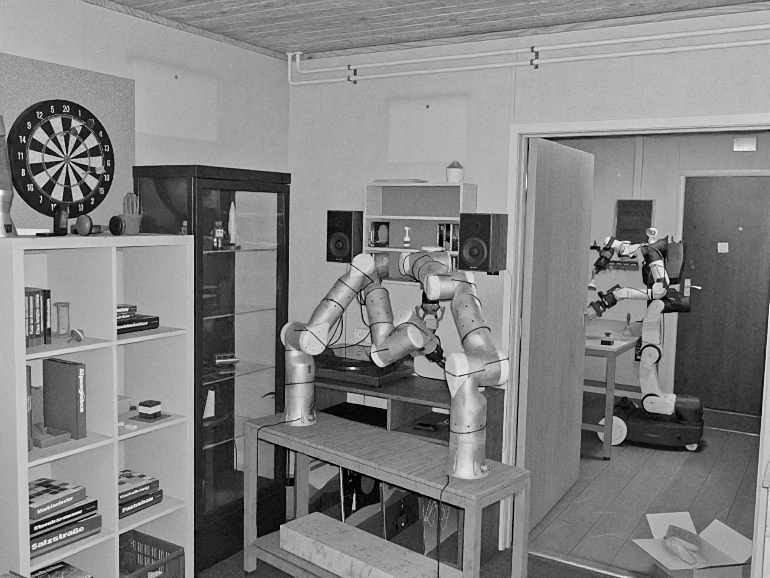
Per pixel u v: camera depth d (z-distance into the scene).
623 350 5.042
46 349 2.507
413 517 3.621
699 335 6.363
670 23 3.025
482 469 2.580
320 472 3.725
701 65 2.975
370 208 3.692
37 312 2.560
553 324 3.871
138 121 3.211
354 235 3.644
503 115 3.420
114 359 2.702
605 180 6.672
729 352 6.249
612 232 6.670
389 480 2.661
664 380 6.521
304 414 3.167
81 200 2.941
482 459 2.596
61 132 2.846
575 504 4.154
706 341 6.337
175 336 3.031
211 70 3.555
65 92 2.893
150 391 3.130
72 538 2.648
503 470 2.658
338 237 3.674
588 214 4.338
